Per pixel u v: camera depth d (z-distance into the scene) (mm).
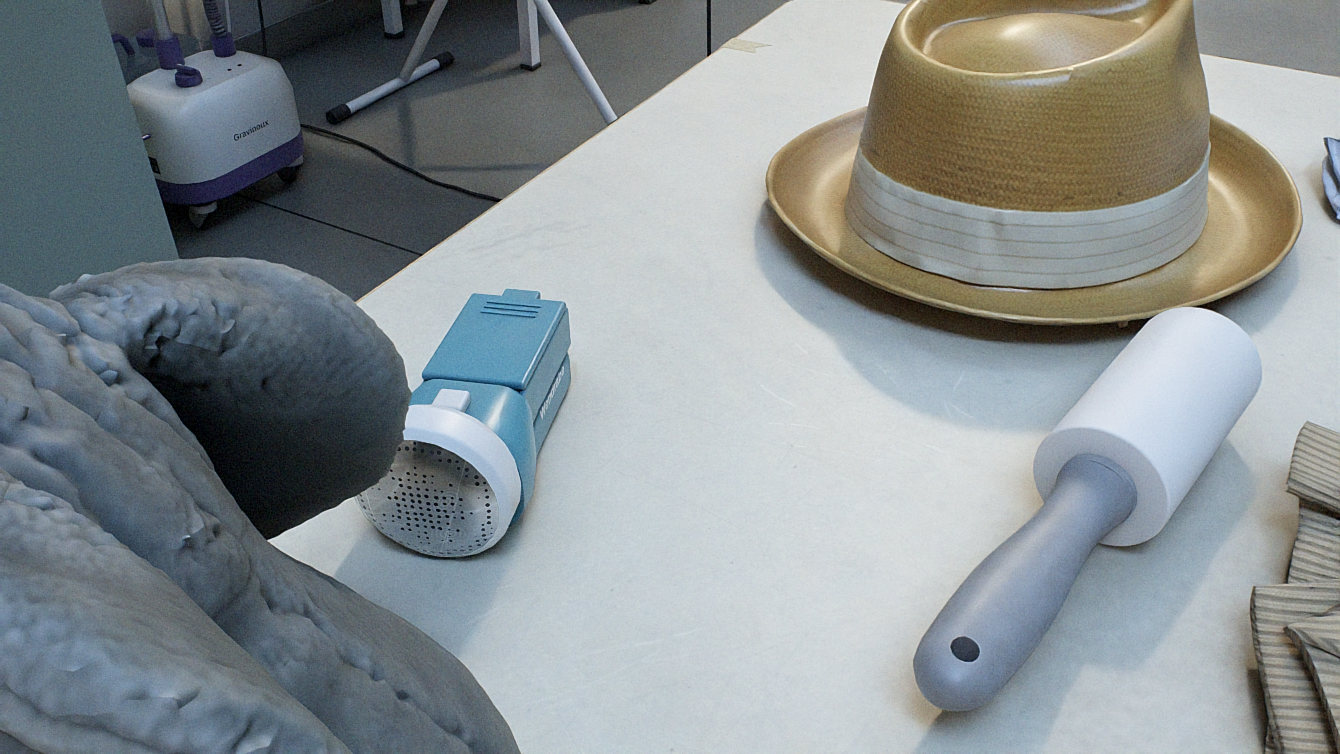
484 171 2343
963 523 467
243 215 2213
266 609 241
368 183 2308
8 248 1579
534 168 2350
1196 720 392
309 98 2635
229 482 287
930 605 433
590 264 626
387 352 291
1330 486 439
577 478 491
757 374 547
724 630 425
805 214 655
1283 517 467
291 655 242
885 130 598
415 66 2628
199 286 256
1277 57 2746
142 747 171
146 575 188
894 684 405
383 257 2085
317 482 298
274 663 238
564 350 521
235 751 175
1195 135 592
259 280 272
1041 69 571
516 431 450
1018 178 563
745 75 823
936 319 581
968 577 400
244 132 2108
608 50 2836
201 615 191
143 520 214
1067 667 410
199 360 252
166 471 228
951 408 525
